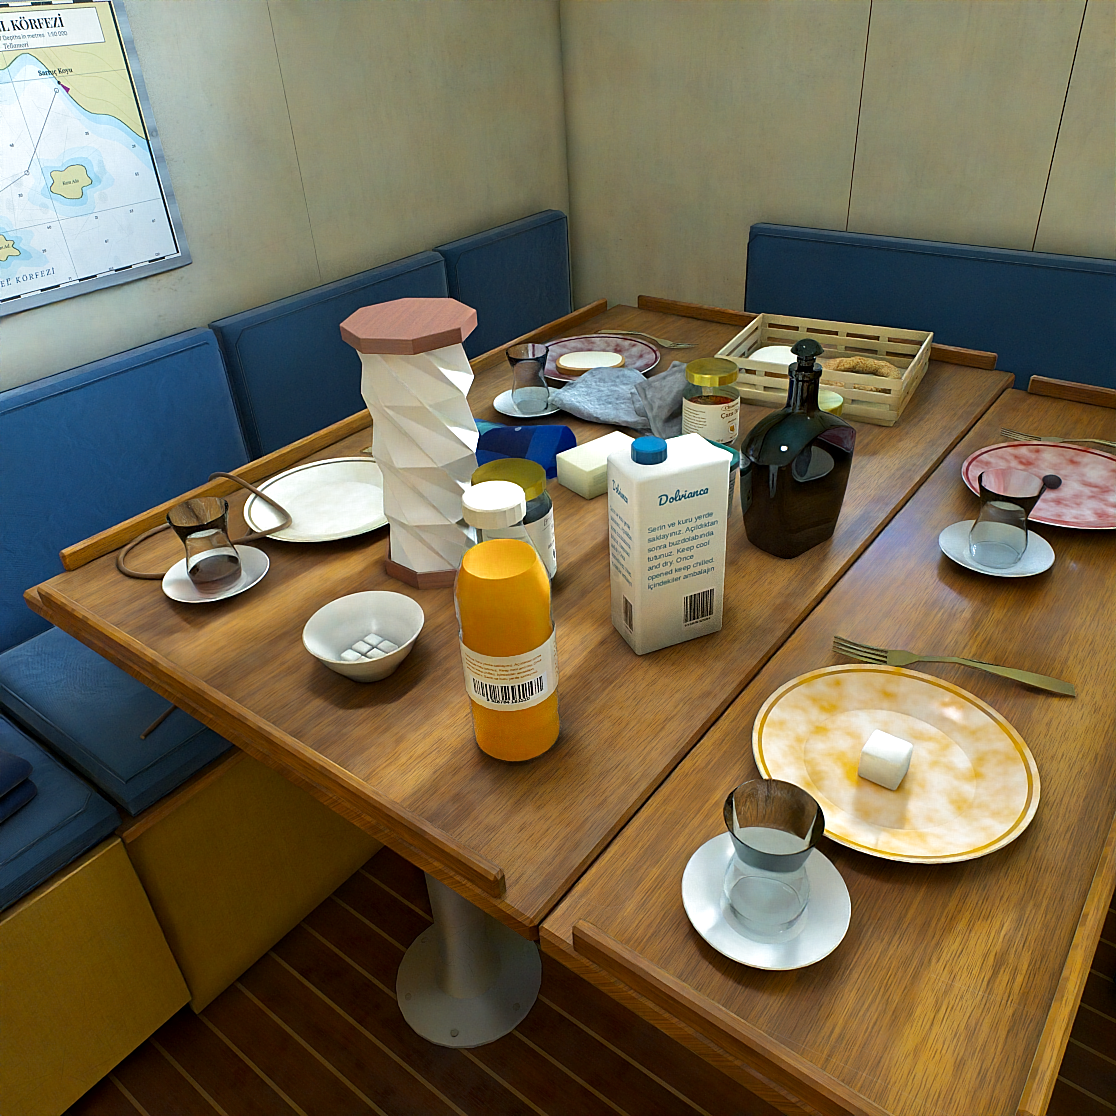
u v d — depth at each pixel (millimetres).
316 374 1720
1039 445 1138
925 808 684
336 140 1709
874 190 1839
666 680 826
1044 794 696
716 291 2156
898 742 703
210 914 1330
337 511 1113
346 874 1554
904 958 589
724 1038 536
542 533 905
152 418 1487
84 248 1396
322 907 1516
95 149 1369
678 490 778
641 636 842
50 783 1136
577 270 2375
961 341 1783
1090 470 1098
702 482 784
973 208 1744
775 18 1807
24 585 1399
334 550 1046
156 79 1423
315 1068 1292
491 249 2006
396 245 1895
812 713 769
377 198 1822
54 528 1409
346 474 1185
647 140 2090
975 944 595
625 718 787
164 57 1423
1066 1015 528
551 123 2162
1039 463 1121
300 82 1617
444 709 809
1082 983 545
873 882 637
